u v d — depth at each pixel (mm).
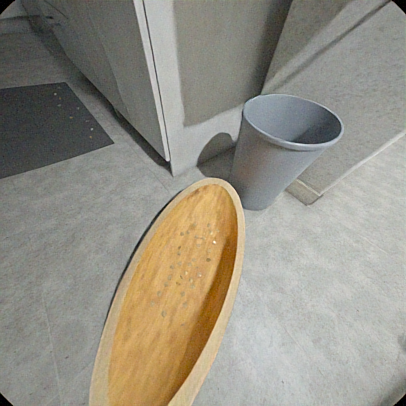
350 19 336
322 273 477
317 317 415
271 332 391
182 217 498
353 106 387
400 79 326
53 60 1225
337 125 364
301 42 403
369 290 461
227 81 488
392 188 693
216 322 310
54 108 874
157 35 309
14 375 336
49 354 353
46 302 401
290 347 379
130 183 626
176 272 434
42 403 318
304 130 453
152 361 312
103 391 260
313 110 417
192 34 345
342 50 361
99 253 470
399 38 306
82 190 593
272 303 424
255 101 420
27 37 1428
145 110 469
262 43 481
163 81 368
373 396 350
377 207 631
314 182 549
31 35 1463
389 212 621
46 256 458
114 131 811
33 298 404
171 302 393
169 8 298
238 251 397
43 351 355
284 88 474
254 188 466
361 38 337
